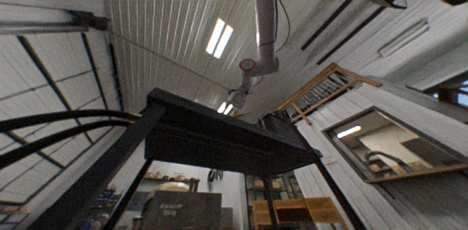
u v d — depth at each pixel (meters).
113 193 5.041
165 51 4.167
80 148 4.653
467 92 2.581
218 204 1.472
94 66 3.614
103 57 3.909
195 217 1.265
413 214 1.499
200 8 3.327
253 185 4.593
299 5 3.337
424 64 4.826
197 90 5.508
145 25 3.582
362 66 4.816
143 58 4.330
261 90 5.611
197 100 5.984
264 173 0.842
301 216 1.993
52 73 2.773
